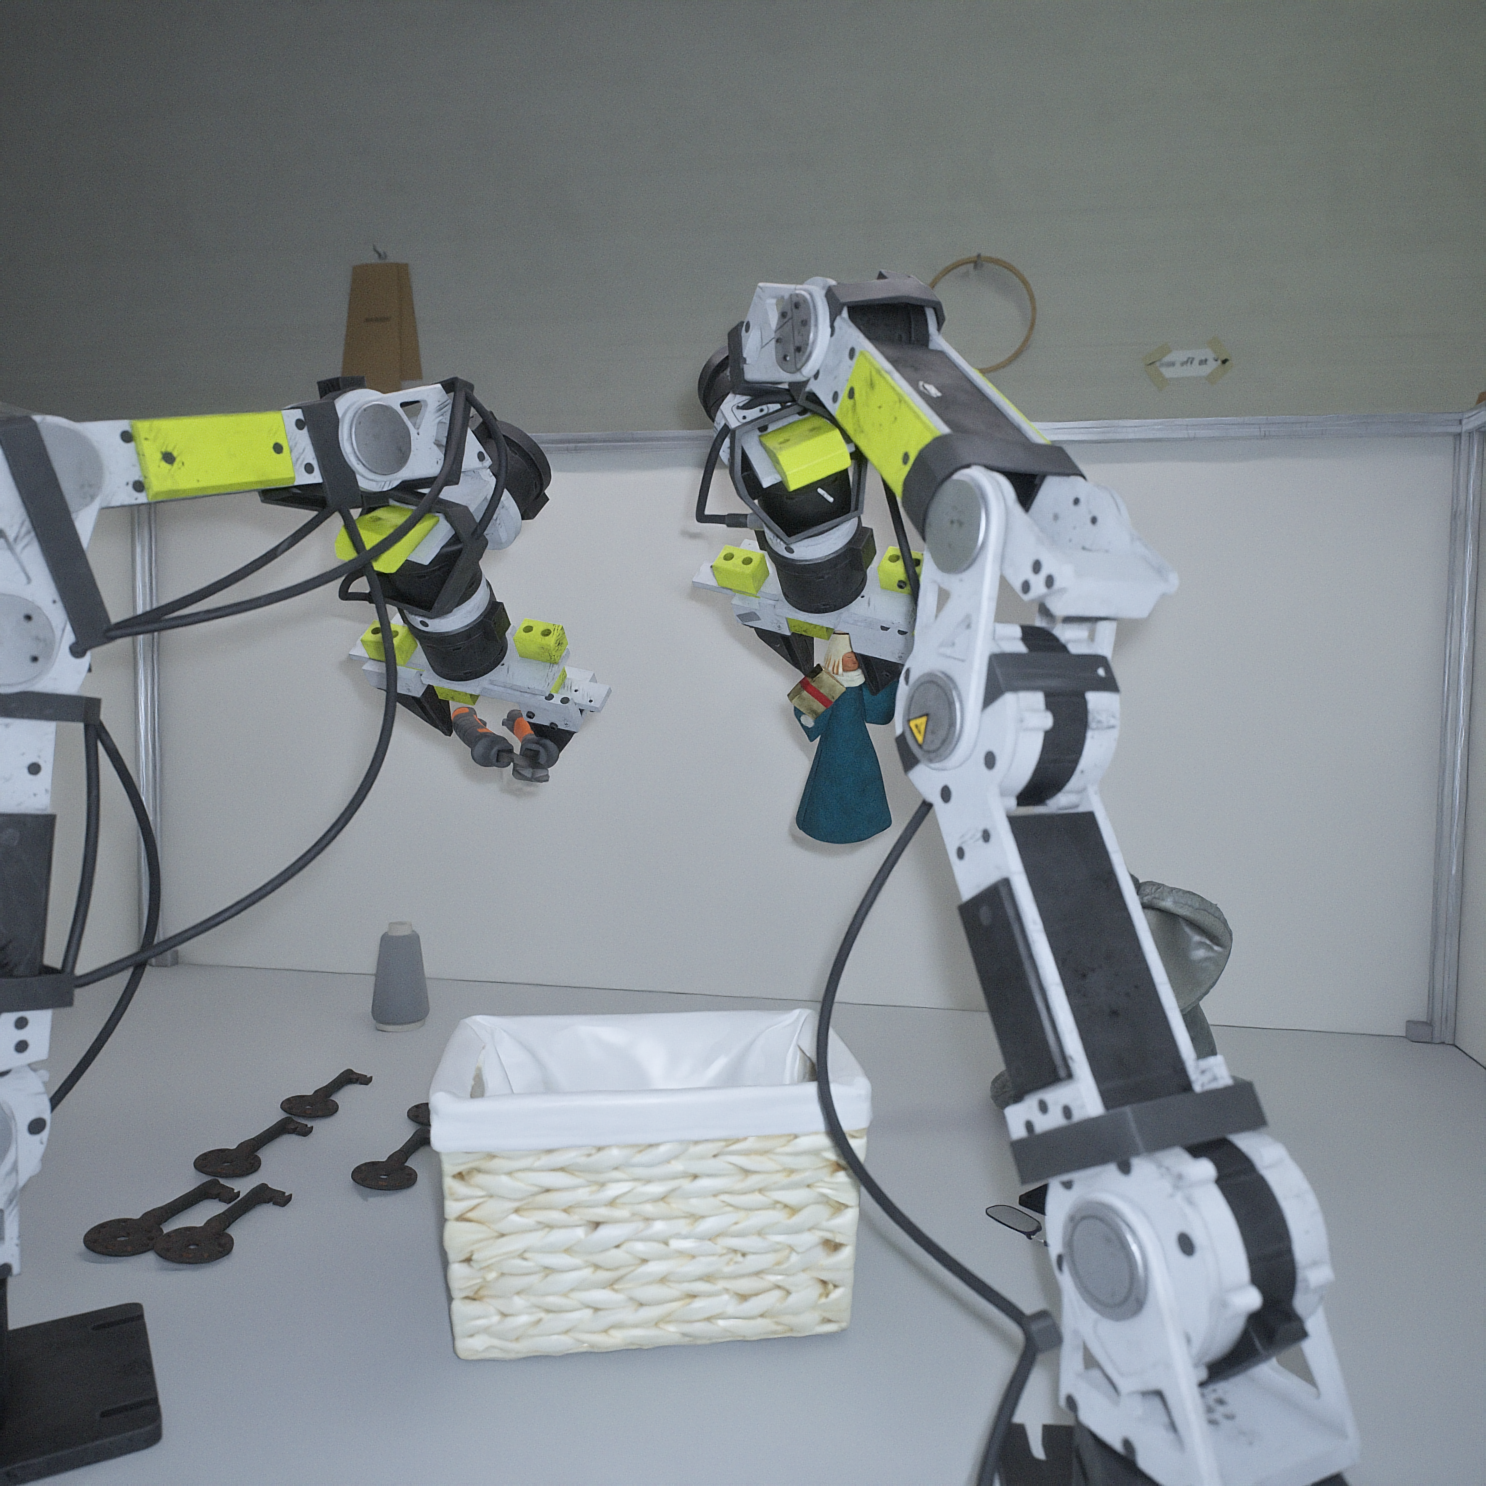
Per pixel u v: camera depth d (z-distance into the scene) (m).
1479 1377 0.628
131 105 2.114
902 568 0.753
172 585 1.443
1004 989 0.500
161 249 2.121
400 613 0.827
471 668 0.826
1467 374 1.783
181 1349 0.639
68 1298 0.689
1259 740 1.238
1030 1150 0.481
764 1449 0.562
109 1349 0.620
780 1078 0.766
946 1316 0.681
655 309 1.980
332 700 1.415
